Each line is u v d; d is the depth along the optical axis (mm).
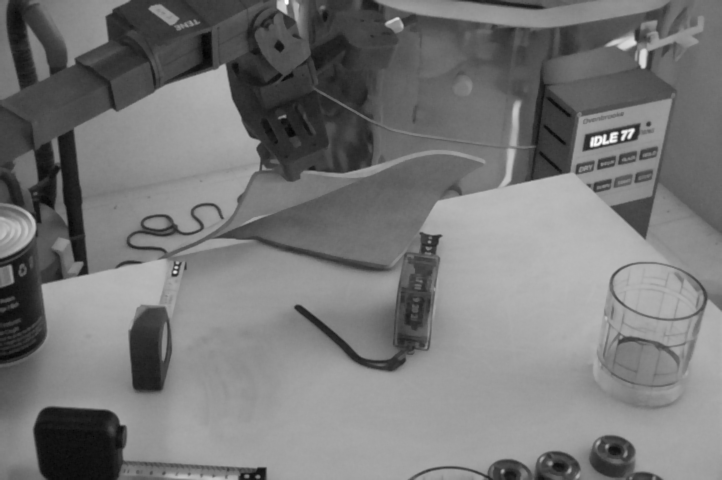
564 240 1300
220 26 911
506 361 1135
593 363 1138
